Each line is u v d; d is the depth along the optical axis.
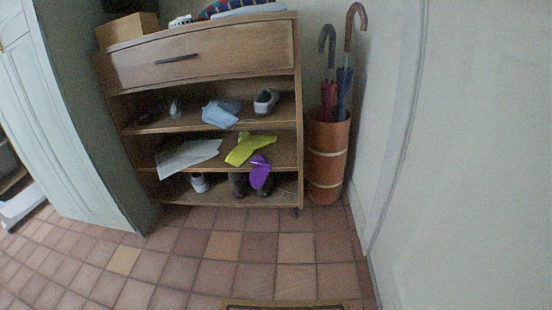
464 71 0.262
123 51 0.598
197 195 0.998
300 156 0.774
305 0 0.783
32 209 1.000
